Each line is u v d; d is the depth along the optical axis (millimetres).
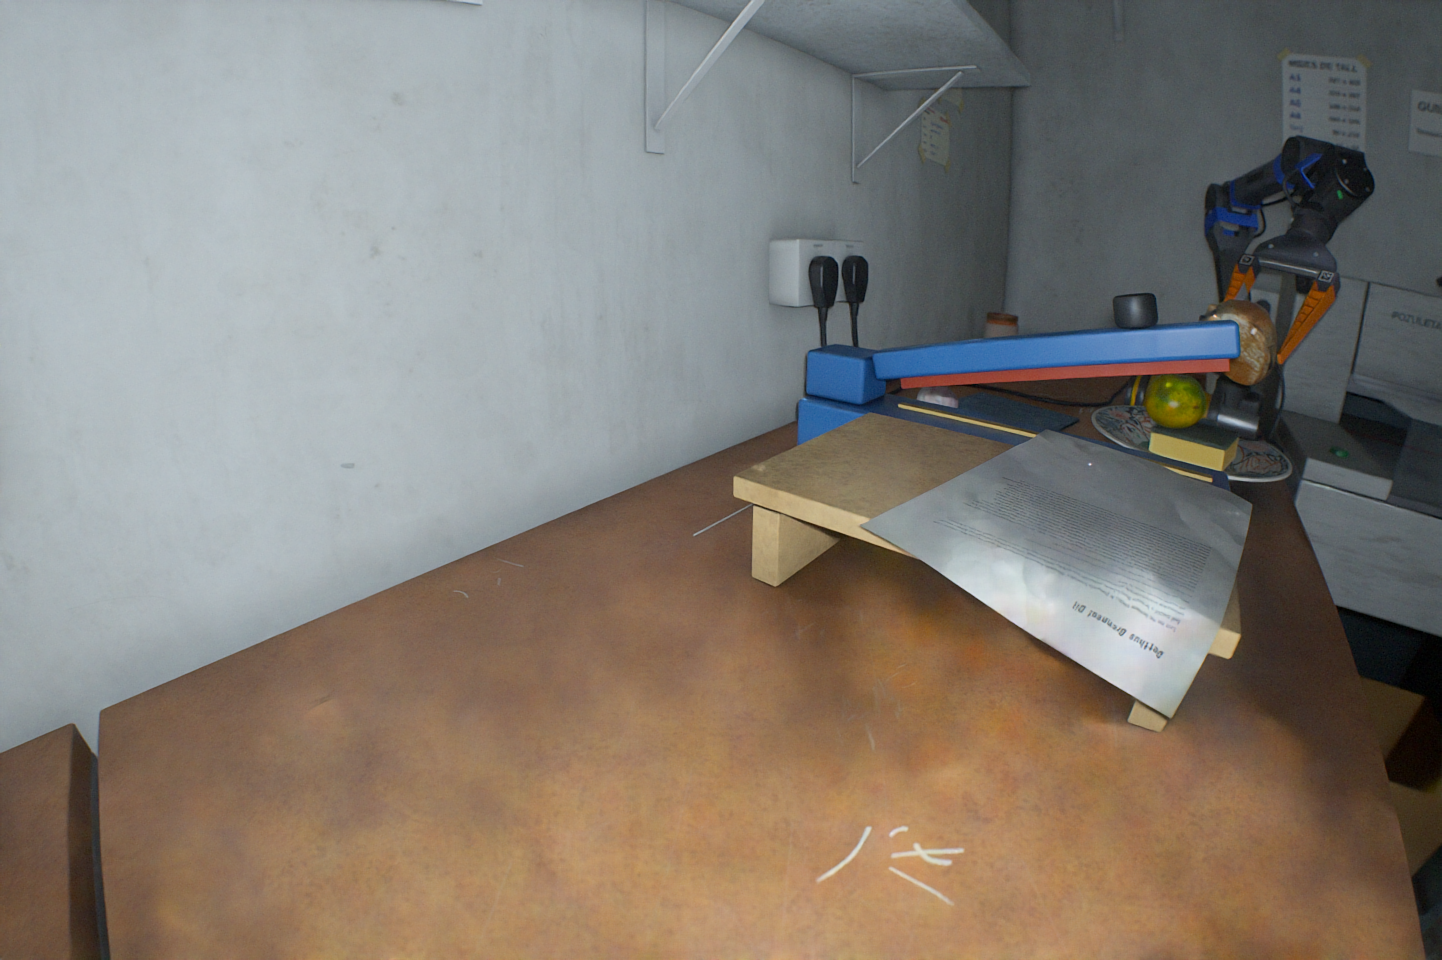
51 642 235
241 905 172
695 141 583
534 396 518
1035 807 243
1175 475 433
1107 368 460
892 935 191
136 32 201
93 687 258
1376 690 831
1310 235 495
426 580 441
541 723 308
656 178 558
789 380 819
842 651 370
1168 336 410
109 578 266
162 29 212
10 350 197
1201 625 246
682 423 676
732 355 715
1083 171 1314
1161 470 441
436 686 329
